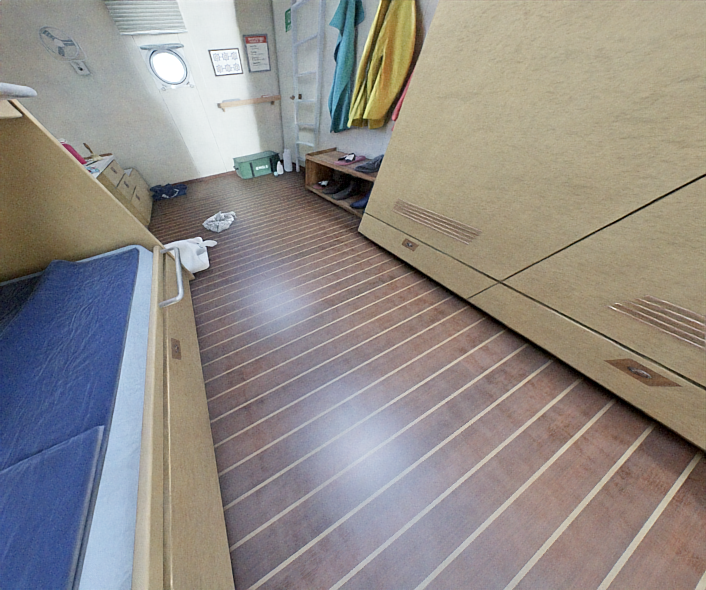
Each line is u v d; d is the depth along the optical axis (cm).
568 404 58.7
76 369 41.1
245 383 71.7
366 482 51.2
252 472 54.6
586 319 53.0
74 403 36.2
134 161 215.4
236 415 64.7
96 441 31.2
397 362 71.9
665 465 48.5
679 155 34.0
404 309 88.0
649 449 50.6
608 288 47.3
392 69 104.7
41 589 21.2
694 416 44.7
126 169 215.4
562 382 62.8
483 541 43.2
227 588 36.8
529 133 47.3
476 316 82.2
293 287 104.4
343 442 57.3
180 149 224.5
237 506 50.3
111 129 188.7
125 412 37.4
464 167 61.7
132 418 37.5
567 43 38.3
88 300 56.5
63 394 37.6
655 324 43.8
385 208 97.6
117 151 203.1
